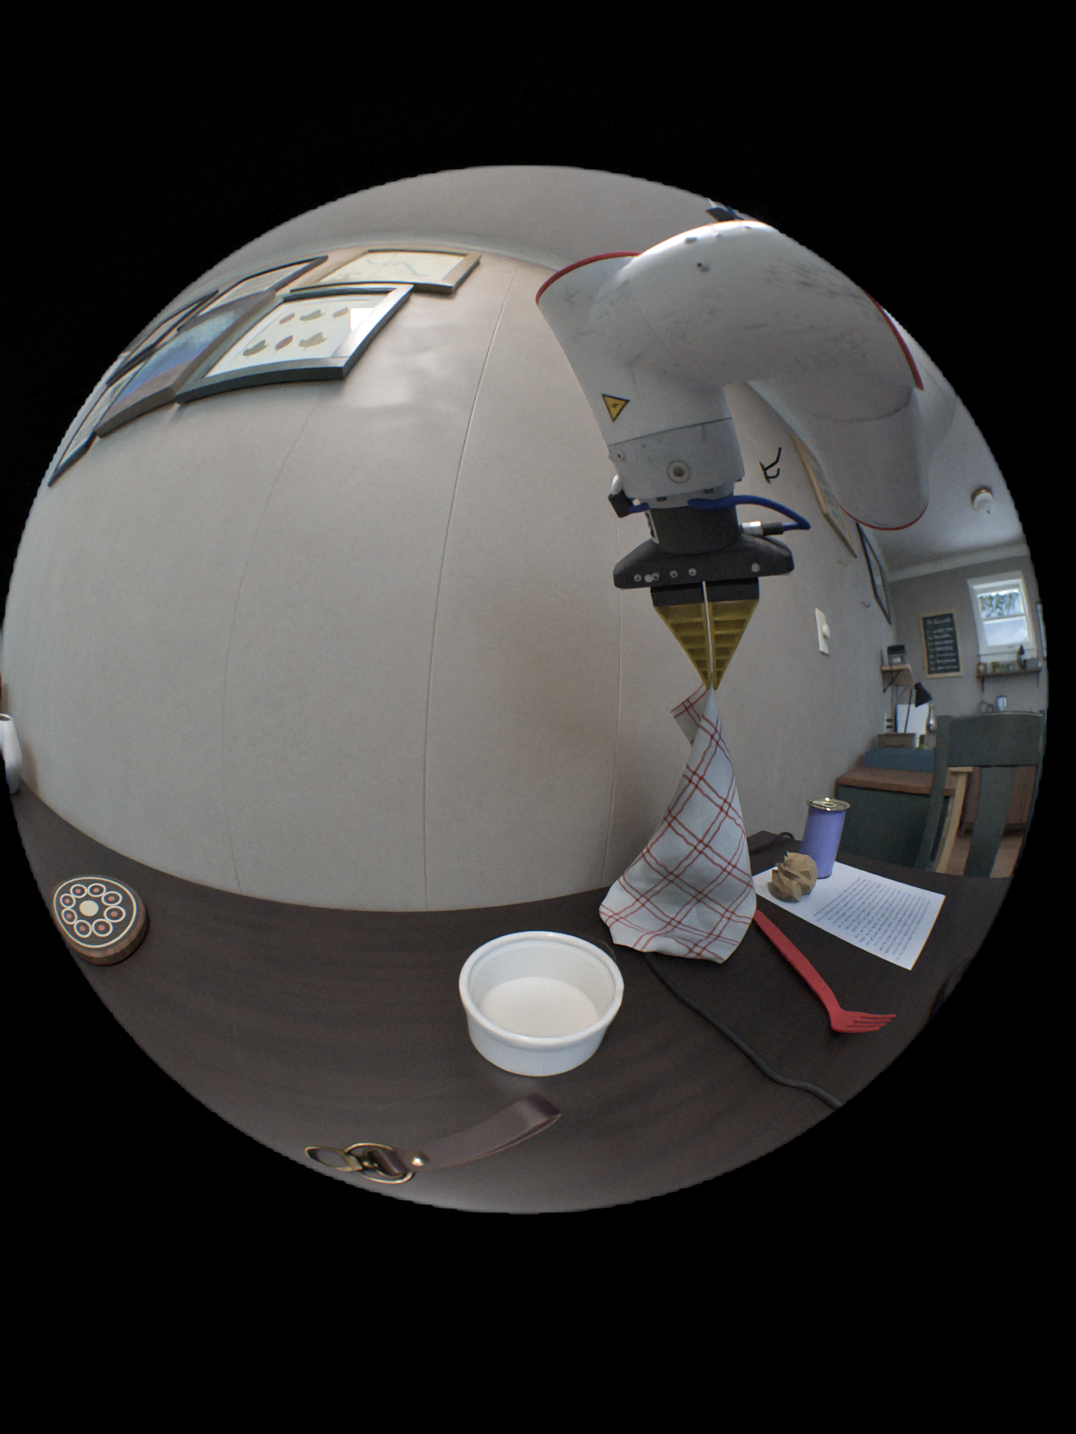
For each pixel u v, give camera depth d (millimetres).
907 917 91
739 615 188
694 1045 87
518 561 309
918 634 1399
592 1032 86
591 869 322
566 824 314
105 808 126
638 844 346
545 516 322
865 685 797
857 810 529
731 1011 104
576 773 320
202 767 193
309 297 177
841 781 594
